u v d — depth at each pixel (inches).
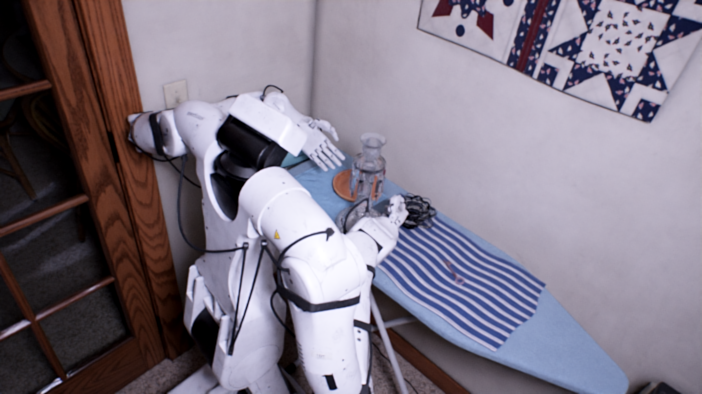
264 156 30.29
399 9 52.77
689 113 38.21
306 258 27.11
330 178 60.55
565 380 42.14
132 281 61.91
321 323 27.69
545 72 43.98
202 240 67.95
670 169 40.88
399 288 48.01
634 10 37.19
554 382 42.52
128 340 67.45
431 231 54.96
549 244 52.31
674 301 45.49
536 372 42.69
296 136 31.22
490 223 56.69
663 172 41.36
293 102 67.33
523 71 45.48
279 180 29.79
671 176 41.06
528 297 48.85
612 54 39.55
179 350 76.27
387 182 61.19
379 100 60.57
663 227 43.30
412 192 63.50
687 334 45.99
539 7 41.93
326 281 27.12
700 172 39.44
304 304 27.22
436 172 59.12
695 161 39.35
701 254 42.07
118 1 42.33
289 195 28.99
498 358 43.44
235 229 32.24
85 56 43.33
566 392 59.77
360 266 28.38
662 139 40.33
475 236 55.10
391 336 80.79
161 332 71.01
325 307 27.28
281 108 53.18
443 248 53.02
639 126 41.11
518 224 54.00
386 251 41.44
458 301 47.53
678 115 38.79
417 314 46.30
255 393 47.12
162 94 51.16
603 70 40.53
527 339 44.94
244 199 30.05
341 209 56.24
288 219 27.89
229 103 51.51
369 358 33.65
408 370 79.57
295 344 81.04
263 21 56.18
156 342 72.04
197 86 53.95
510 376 65.56
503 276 50.74
